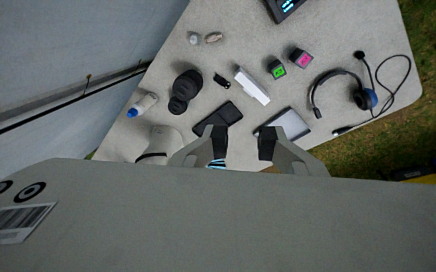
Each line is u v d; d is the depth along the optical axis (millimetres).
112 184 53
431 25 903
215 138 87
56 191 52
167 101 654
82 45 368
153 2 465
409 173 1510
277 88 550
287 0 375
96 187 52
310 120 608
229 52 502
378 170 1621
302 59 421
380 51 442
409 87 487
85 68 440
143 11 459
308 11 412
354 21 411
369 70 455
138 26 500
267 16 431
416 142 1373
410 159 1483
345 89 518
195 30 478
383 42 428
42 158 648
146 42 628
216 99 613
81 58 396
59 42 314
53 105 448
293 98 564
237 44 484
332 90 527
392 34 415
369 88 474
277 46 472
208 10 443
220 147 91
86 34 355
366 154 1533
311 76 509
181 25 476
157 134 699
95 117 796
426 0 846
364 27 415
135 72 778
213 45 496
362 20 407
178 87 445
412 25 915
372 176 1701
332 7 400
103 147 921
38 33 269
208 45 499
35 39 272
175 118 703
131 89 937
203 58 525
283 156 79
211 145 90
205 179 52
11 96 317
